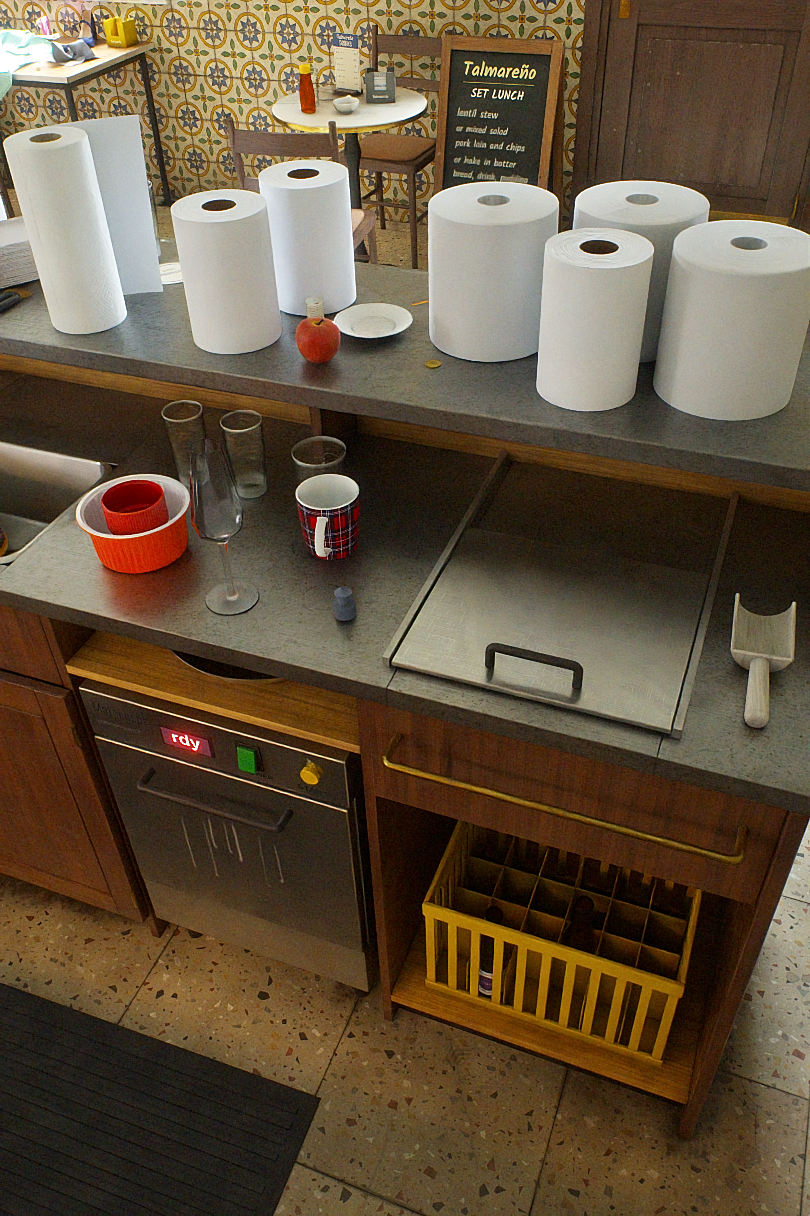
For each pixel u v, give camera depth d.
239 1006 1.883
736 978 1.347
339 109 3.746
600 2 4.053
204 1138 1.703
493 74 4.090
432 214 1.417
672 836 1.239
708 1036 1.513
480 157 4.247
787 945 1.944
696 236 1.314
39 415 1.780
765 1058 1.780
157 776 1.581
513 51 4.018
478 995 1.751
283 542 1.473
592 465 1.576
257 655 1.292
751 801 1.152
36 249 1.535
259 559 1.444
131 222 1.649
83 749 1.605
